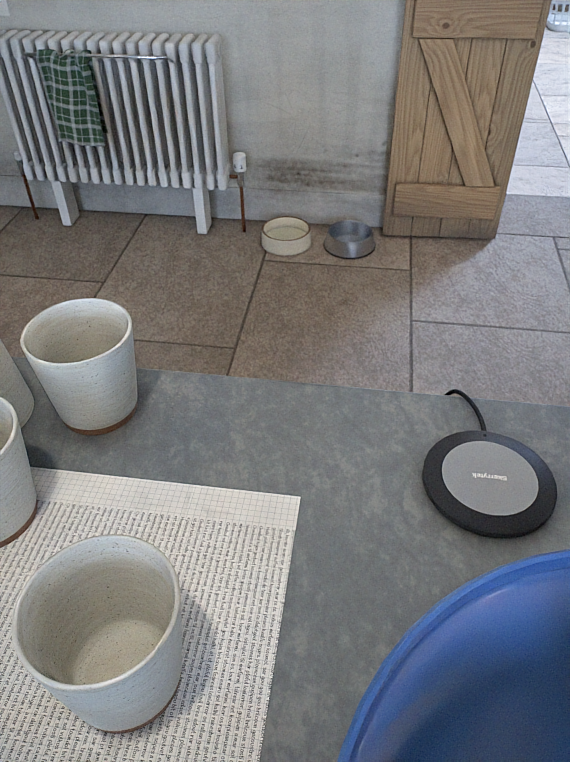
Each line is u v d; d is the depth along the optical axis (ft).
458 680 1.001
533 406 1.826
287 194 8.436
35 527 1.550
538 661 1.063
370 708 0.853
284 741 1.192
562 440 1.729
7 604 1.403
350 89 7.468
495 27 6.552
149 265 7.972
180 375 1.950
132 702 1.082
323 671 1.285
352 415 1.812
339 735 1.198
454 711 1.013
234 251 8.182
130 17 7.296
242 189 8.134
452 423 1.783
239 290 7.535
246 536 1.521
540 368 6.430
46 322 1.724
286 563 1.466
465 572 1.442
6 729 1.214
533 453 1.655
